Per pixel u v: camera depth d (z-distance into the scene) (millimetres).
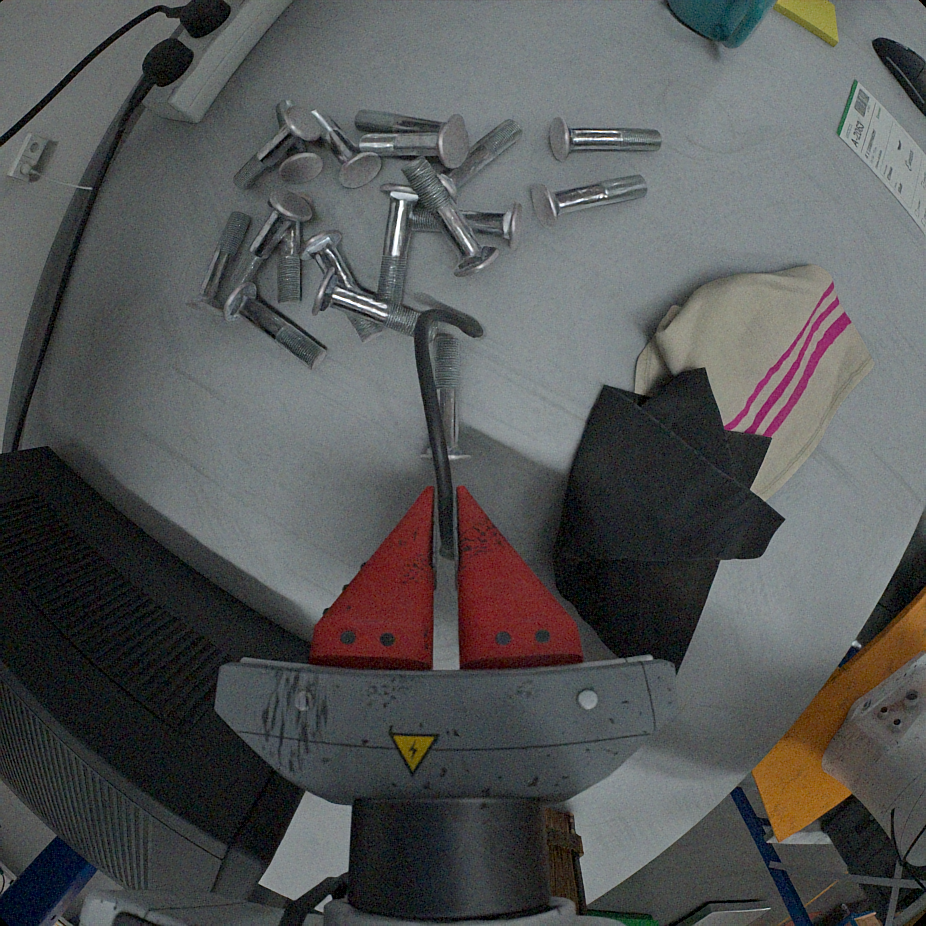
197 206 264
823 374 244
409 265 261
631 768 302
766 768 386
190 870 135
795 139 219
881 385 241
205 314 275
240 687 105
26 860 734
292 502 289
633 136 220
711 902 1380
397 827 75
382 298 251
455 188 235
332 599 297
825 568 265
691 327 216
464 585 145
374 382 273
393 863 69
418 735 99
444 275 260
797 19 187
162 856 136
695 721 291
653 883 1353
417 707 105
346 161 226
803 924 471
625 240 248
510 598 137
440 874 66
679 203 240
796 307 216
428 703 106
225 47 214
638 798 307
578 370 262
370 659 121
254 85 246
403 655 121
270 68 242
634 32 218
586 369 262
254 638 268
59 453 304
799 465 249
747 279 212
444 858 69
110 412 293
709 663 283
